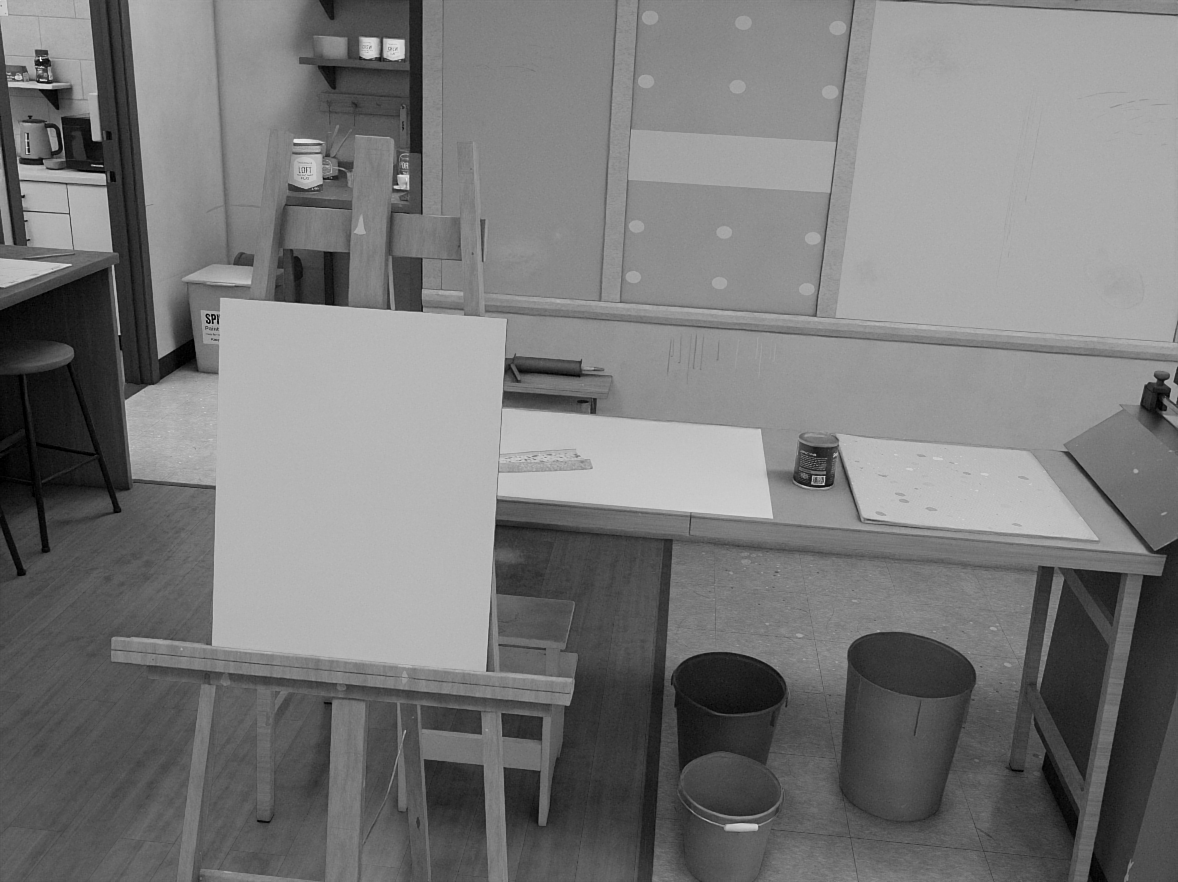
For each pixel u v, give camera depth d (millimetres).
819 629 3568
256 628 1653
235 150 6076
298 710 3013
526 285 3878
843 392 3903
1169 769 2233
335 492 1616
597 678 3235
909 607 3737
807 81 3571
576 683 3205
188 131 5660
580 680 3221
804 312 3821
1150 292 3694
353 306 1592
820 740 3007
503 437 2565
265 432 1613
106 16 4893
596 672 3265
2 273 3607
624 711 3087
